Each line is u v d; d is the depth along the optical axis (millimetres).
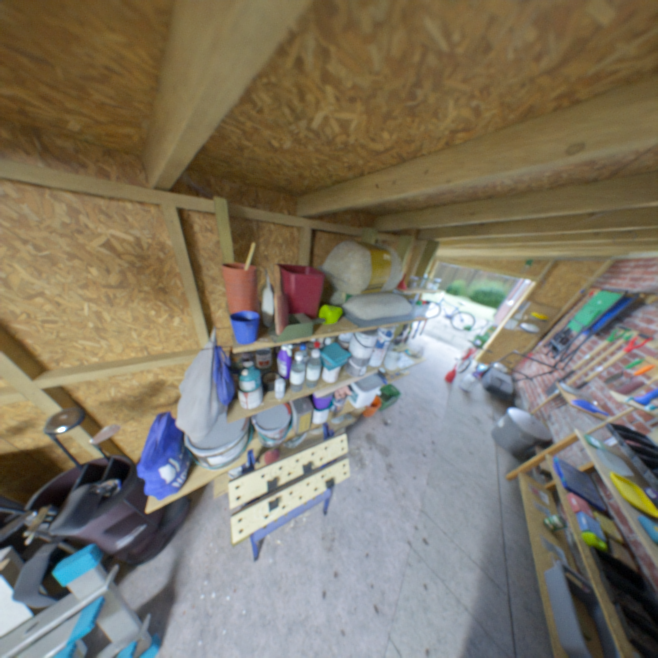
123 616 736
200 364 672
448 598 1112
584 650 863
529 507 1457
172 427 795
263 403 836
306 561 1128
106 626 712
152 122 464
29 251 630
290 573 1079
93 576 662
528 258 2998
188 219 794
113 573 707
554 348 2535
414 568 1186
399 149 550
